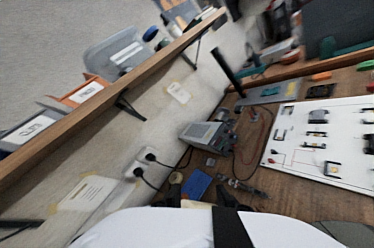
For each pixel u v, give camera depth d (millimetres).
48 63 332
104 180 419
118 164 449
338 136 288
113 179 436
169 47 279
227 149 439
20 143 176
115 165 443
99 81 233
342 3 356
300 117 380
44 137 163
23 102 307
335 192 238
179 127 620
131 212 55
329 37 418
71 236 373
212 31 754
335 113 328
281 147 349
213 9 406
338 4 361
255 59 442
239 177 372
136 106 483
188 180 463
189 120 662
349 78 390
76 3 363
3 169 143
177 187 113
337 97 369
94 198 403
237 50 954
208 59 743
